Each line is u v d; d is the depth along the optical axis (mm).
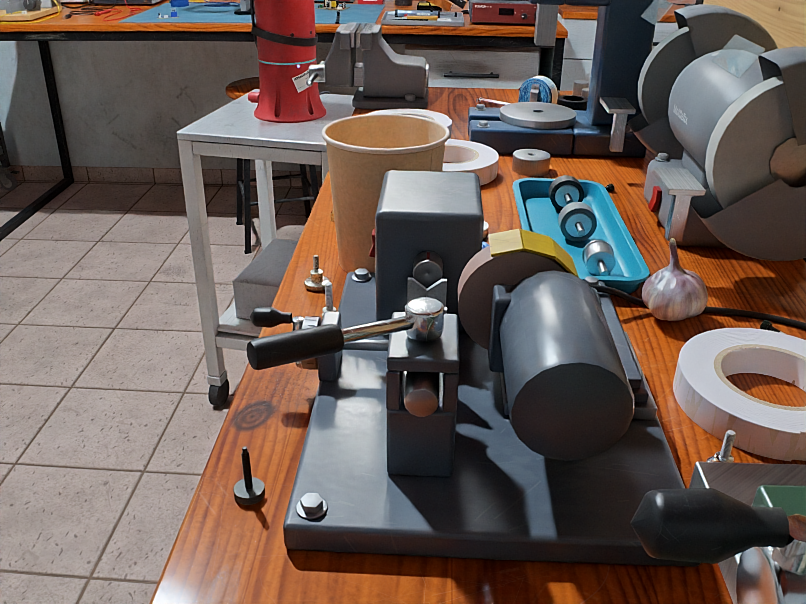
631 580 408
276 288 1745
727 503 143
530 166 985
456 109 1290
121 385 1940
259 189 1971
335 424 495
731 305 686
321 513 422
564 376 394
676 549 141
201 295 1719
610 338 433
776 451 494
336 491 440
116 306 2307
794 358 567
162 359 2051
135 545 1464
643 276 687
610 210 834
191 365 2027
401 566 416
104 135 3187
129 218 2925
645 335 637
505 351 449
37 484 1609
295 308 673
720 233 684
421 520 420
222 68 3027
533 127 1061
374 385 535
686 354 567
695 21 859
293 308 672
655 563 414
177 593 397
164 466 1670
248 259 2609
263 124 1592
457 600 396
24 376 1969
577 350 399
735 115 648
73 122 3166
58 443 1732
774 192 663
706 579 408
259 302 1775
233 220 2914
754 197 666
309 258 763
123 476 1638
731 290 712
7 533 1482
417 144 748
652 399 506
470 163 959
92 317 2246
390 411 430
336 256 768
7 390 1912
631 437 486
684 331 644
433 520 420
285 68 1566
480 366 558
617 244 787
